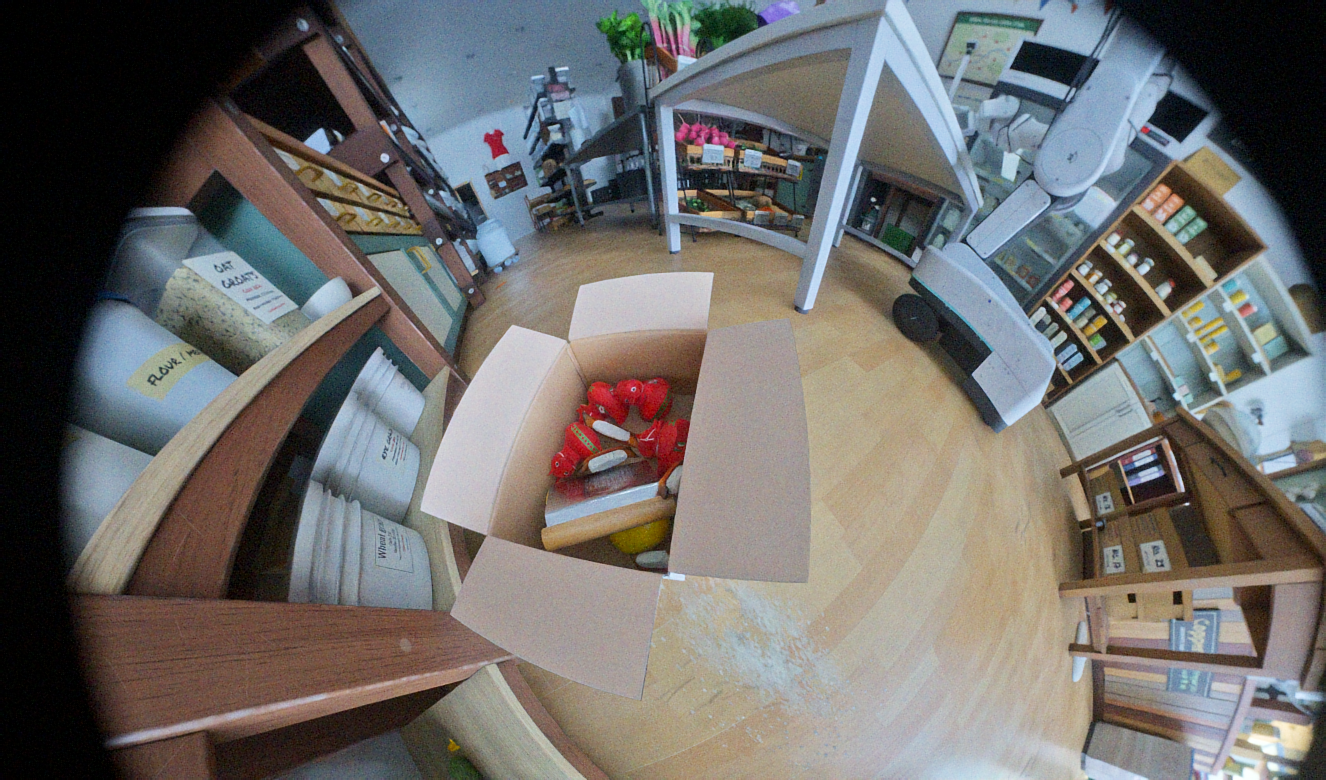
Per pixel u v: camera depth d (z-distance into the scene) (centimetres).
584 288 27.0
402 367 25.1
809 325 52.5
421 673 7.9
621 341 31.9
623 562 35.9
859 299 61.8
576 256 81.7
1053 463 47.4
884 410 44.9
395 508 19.1
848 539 37.3
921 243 70.7
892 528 37.7
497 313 66.2
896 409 45.2
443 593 18.9
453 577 20.1
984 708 22.1
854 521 38.1
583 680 14.4
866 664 31.3
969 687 25.7
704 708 30.3
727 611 34.6
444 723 12.5
